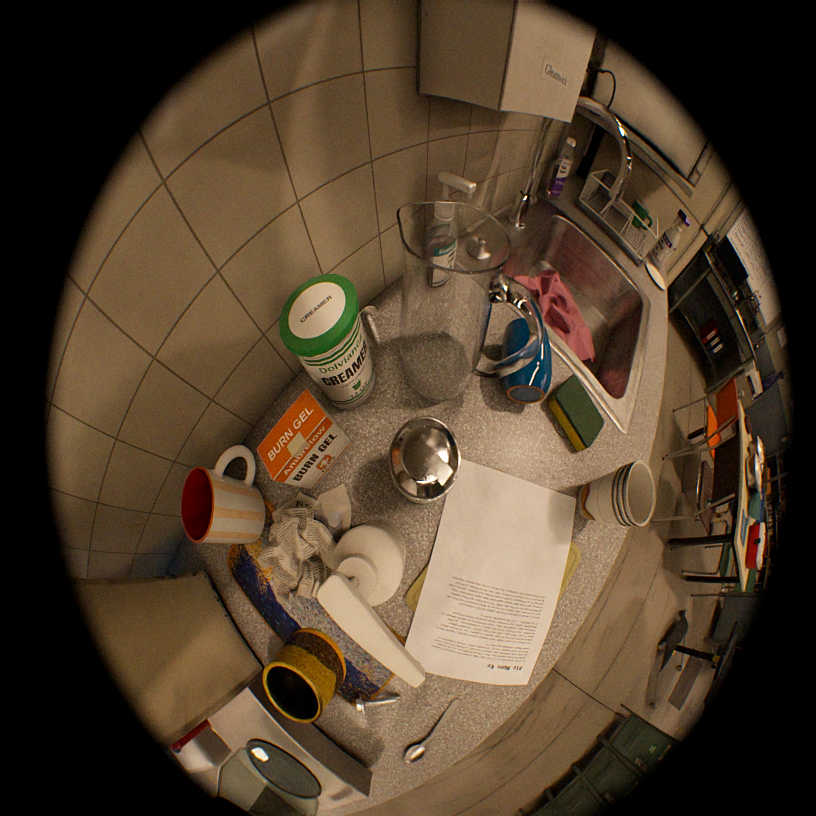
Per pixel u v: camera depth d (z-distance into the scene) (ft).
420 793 1.995
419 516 1.025
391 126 0.590
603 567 0.937
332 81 0.315
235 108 0.197
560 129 1.200
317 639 0.786
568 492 1.052
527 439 1.123
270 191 0.488
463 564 0.955
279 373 1.071
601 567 0.938
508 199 1.638
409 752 0.655
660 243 1.569
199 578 0.762
